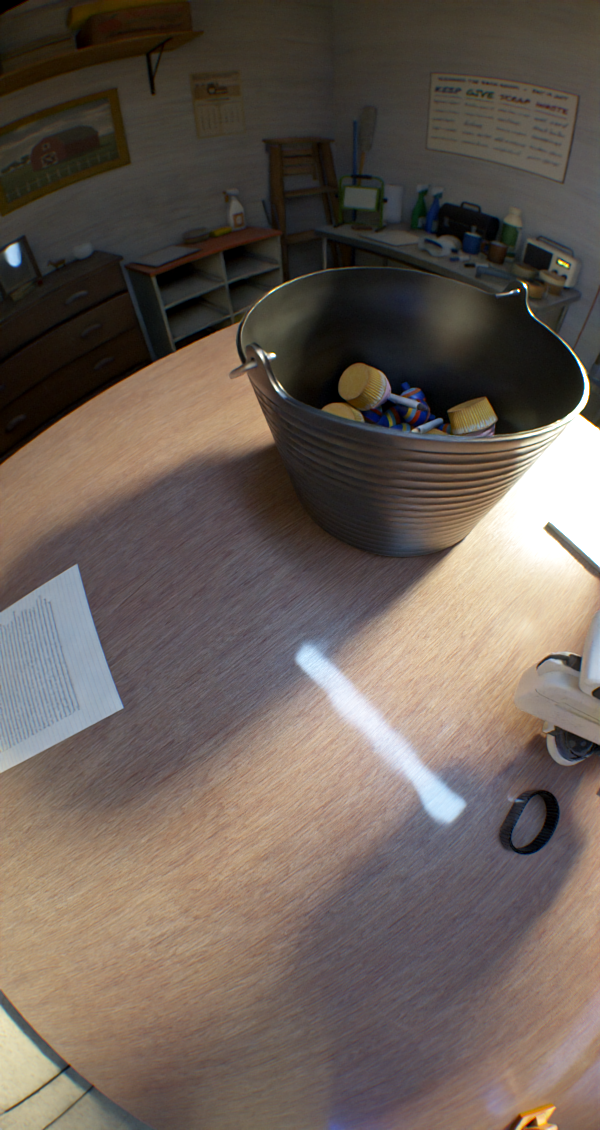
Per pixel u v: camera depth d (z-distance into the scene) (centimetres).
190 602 43.1
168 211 125.9
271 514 48.3
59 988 20.1
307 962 25.3
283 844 31.4
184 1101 12.3
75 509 50.0
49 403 129.1
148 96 64.0
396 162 125.2
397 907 28.0
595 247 96.5
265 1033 20.4
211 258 142.9
